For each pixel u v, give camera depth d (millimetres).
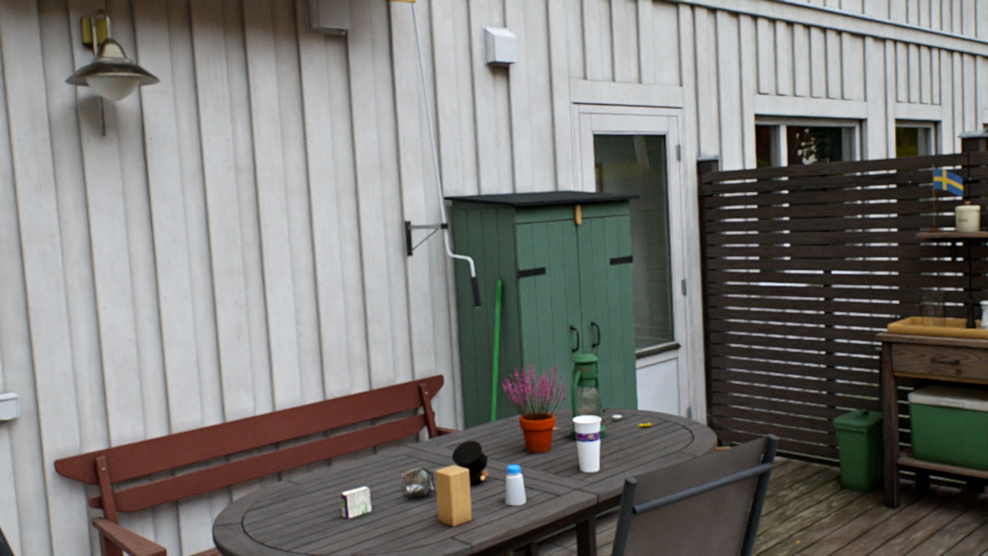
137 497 3324
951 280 4740
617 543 1894
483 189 4566
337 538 2524
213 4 3578
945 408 4431
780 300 5464
